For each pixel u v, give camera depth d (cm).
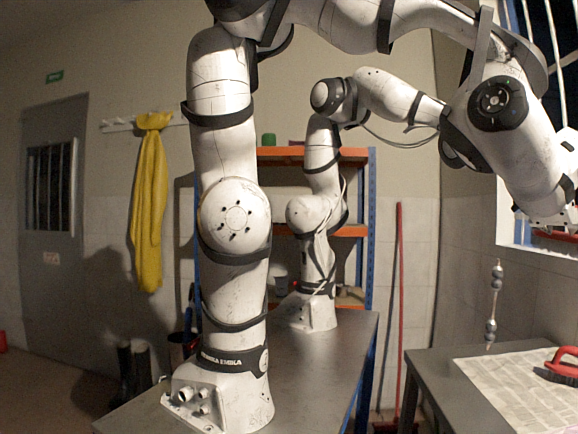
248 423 43.7
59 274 195.9
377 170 169.1
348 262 172.8
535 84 28.4
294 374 63.1
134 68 182.5
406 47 163.8
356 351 74.0
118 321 190.6
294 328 89.2
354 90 74.2
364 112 85.1
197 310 145.7
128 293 188.6
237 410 43.2
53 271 196.5
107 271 189.9
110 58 184.4
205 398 44.3
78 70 187.8
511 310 92.7
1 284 205.0
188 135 179.9
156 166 171.2
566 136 29.0
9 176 199.2
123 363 173.2
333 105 77.2
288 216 85.6
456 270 143.1
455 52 133.7
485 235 115.2
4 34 176.9
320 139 86.9
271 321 95.0
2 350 190.0
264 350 47.0
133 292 188.2
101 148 187.1
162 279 185.3
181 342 180.7
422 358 71.4
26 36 189.2
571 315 62.3
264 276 45.7
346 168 170.9
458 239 142.2
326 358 70.7
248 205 36.4
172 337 176.1
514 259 93.2
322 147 87.0
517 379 54.2
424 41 162.3
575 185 27.6
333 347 76.9
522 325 85.0
